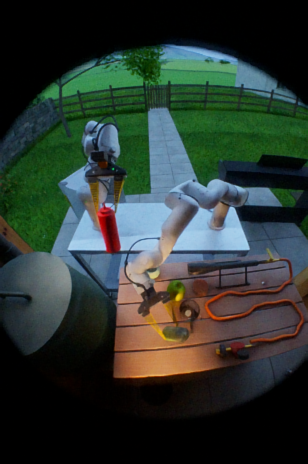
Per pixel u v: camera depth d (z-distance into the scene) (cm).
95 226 110.6
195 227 111.2
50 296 51.8
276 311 73.6
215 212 101.9
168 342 67.5
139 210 123.3
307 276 155.9
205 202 66.5
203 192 66.9
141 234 108.1
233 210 121.4
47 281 55.2
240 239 103.9
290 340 64.6
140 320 73.5
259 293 79.9
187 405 111.3
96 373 123.6
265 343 65.1
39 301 50.2
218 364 61.3
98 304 70.2
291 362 124.9
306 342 62.7
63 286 54.6
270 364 127.1
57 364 51.4
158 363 62.3
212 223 109.5
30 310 48.0
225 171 181.3
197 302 78.3
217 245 101.3
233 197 76.8
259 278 85.1
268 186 186.0
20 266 59.2
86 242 104.7
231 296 79.6
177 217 60.9
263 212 218.1
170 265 91.5
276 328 68.7
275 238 219.0
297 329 66.1
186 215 60.7
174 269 89.9
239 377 123.2
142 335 69.4
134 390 119.6
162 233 67.9
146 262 61.2
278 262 90.9
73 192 160.6
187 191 70.0
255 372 124.4
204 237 105.5
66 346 50.8
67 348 51.5
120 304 79.6
